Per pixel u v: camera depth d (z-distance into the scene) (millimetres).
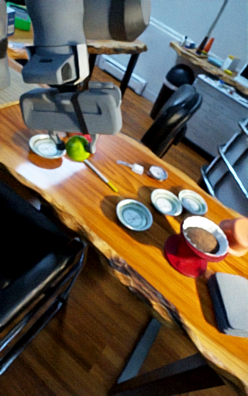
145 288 513
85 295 1232
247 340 510
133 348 1139
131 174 745
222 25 2560
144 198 692
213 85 2329
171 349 1209
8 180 1535
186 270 568
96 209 599
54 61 372
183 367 598
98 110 444
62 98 442
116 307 1249
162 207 681
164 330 1260
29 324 1060
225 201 1593
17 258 708
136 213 628
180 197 731
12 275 675
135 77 3153
